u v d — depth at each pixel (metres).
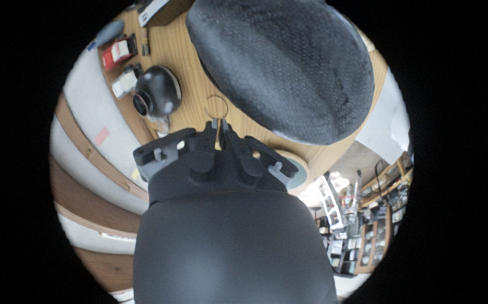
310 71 0.052
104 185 0.225
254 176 0.054
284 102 0.071
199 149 0.065
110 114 0.209
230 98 0.077
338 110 0.059
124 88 0.164
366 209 0.657
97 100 0.136
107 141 0.225
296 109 0.072
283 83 0.066
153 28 0.076
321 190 1.424
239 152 0.072
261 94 0.069
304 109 0.071
